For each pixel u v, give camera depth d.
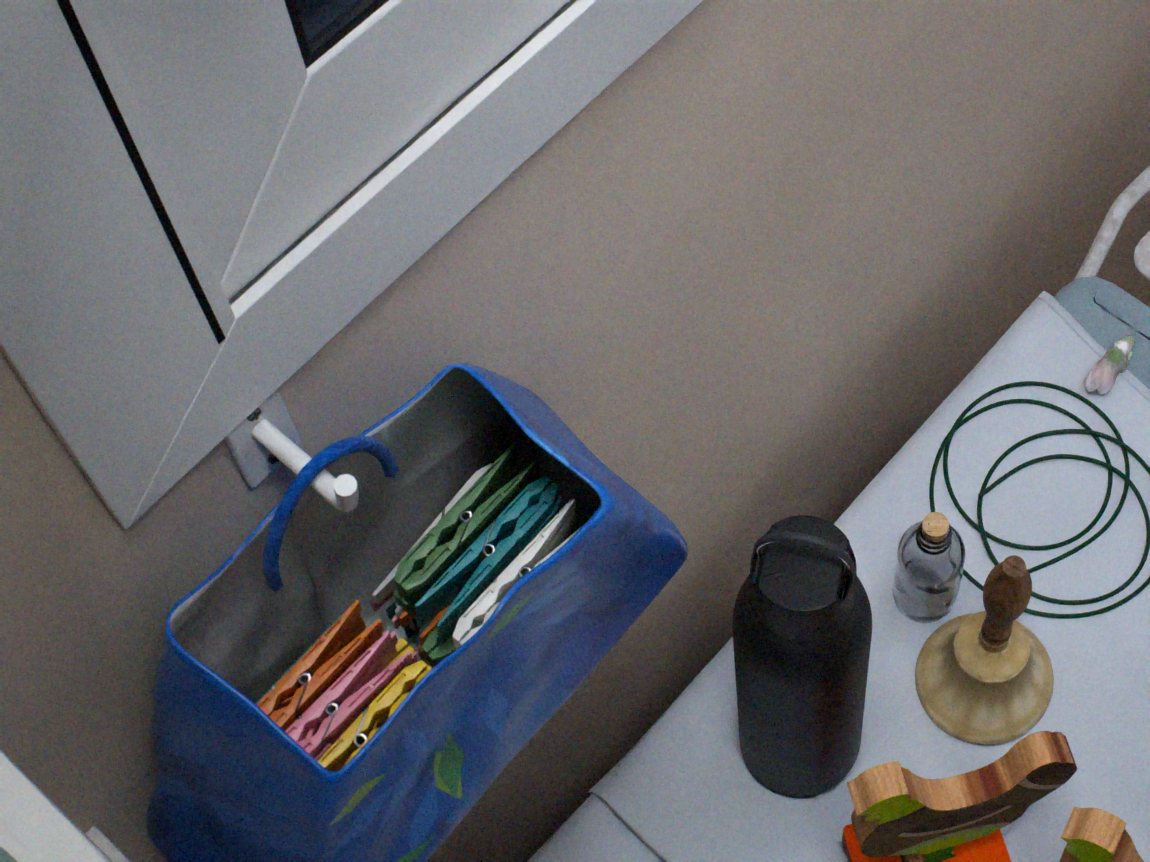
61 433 0.567
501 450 0.843
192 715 0.659
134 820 0.753
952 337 1.363
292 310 0.637
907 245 1.163
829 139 0.965
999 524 1.182
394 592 0.754
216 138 0.565
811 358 1.133
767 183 0.931
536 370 0.834
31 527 0.590
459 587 0.757
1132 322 1.266
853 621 0.917
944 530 1.067
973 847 1.054
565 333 0.838
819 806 1.082
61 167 0.503
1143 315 1.270
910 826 0.969
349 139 0.624
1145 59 1.373
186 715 0.661
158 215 0.549
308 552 0.732
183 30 0.526
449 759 0.728
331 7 0.595
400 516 0.799
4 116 0.475
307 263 0.629
